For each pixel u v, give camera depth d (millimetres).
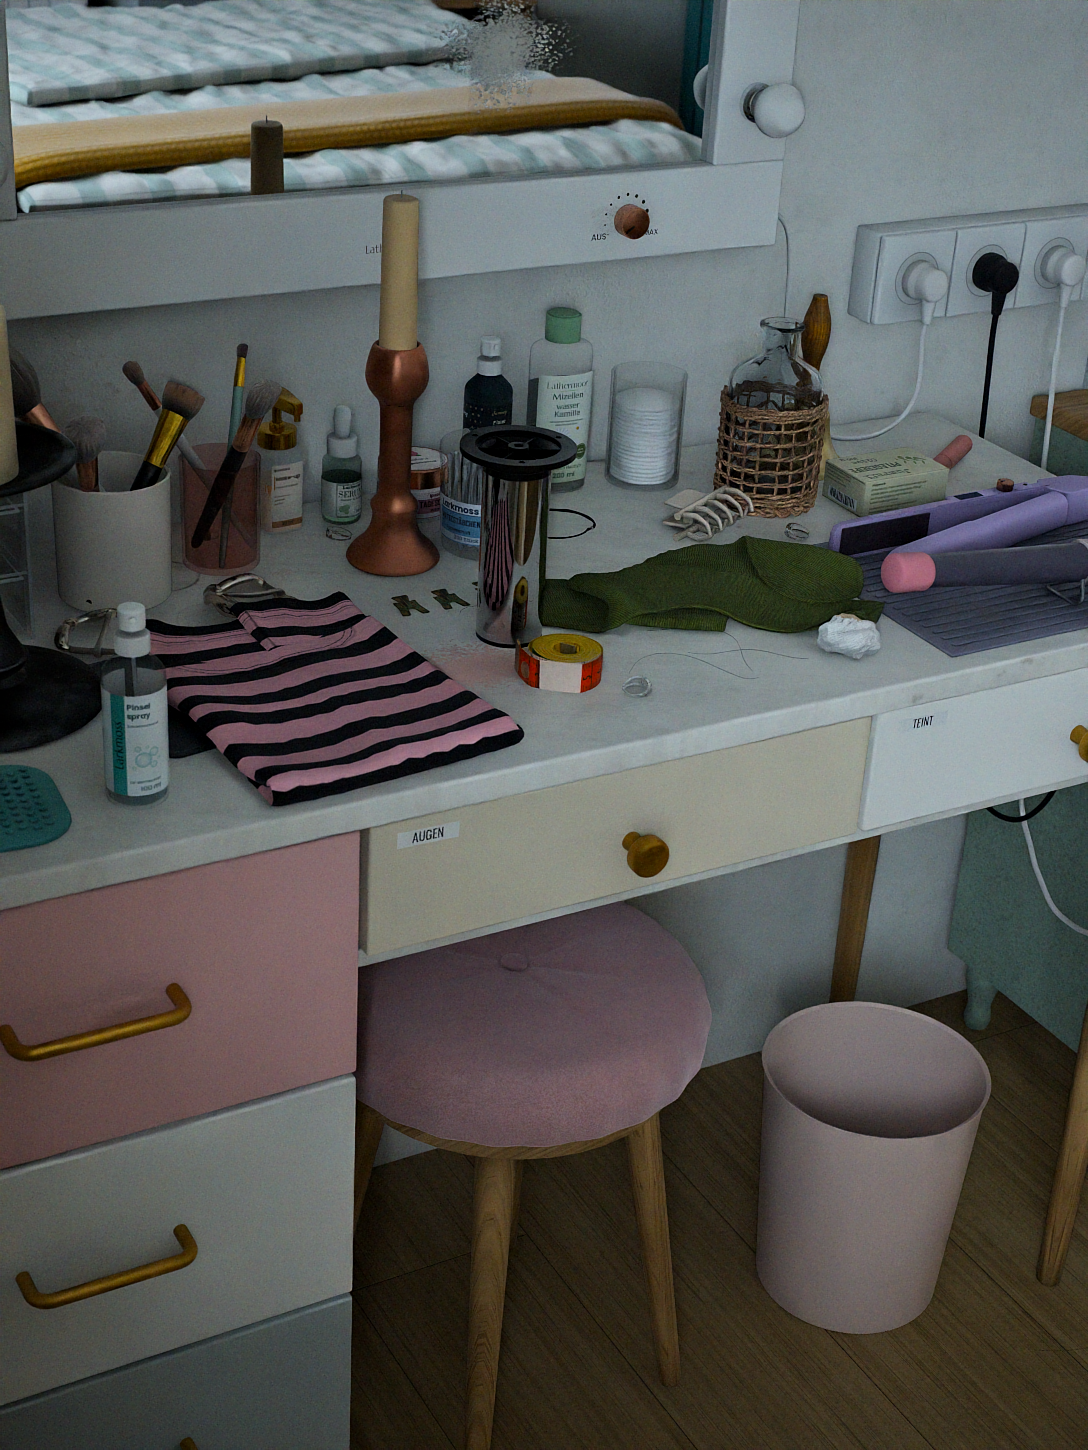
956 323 2149
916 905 2500
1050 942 2353
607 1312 2086
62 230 1621
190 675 1520
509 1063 1675
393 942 1476
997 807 2391
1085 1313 2121
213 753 1448
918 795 1671
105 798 1387
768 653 1633
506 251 1813
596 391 1974
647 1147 1854
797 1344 2061
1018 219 2085
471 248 1796
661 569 1745
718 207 1898
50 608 1635
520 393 1935
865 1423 1976
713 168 1878
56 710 1458
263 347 1793
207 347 1768
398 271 1626
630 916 1868
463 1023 1711
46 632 1598
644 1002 1755
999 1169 2310
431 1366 2010
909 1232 2014
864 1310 2058
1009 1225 2231
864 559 1798
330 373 1833
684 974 1799
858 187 2018
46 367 1709
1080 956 2314
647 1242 1904
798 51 1922
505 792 1457
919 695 1612
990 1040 2519
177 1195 1480
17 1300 1451
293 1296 1575
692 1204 2233
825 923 2437
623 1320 2077
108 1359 1514
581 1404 1978
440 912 1485
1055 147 2113
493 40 1737
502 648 1615
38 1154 1407
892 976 2534
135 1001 1392
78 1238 1454
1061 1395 2021
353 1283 2102
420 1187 2234
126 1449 1560
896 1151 1954
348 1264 1589
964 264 2060
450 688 1527
